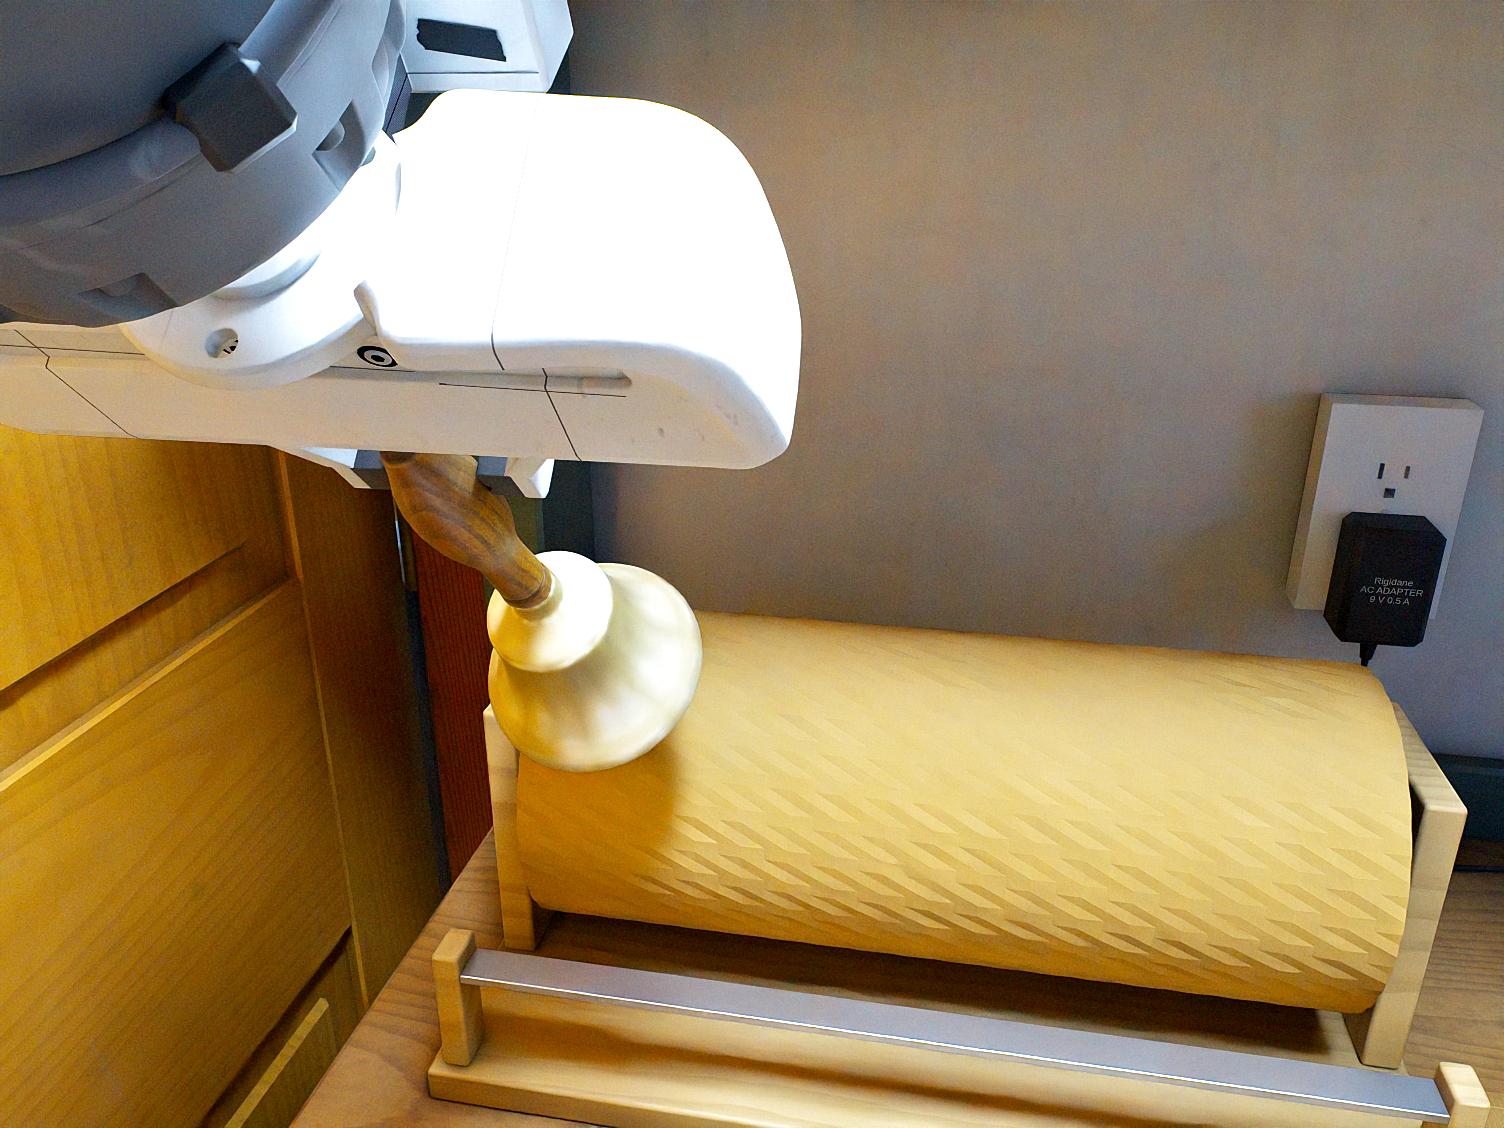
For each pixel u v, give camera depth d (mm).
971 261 651
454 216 212
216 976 612
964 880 482
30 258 151
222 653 597
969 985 560
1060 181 627
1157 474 674
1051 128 619
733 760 498
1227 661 516
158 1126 574
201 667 582
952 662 515
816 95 634
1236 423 656
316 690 691
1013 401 675
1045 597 714
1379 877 452
